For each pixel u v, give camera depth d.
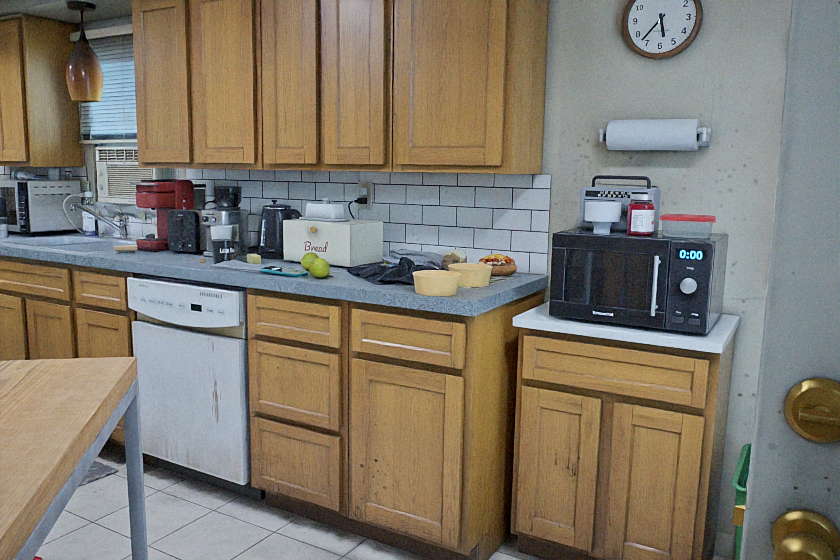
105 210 3.801
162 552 2.372
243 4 2.731
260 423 2.548
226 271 2.547
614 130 2.279
